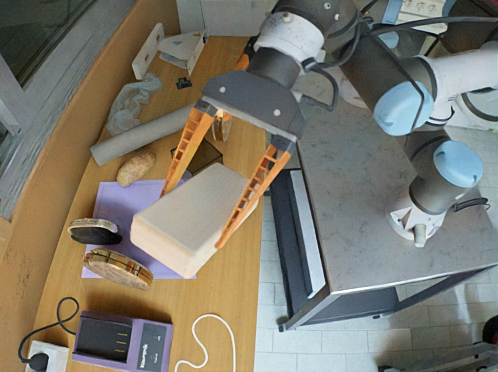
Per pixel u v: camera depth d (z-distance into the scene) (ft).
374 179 2.244
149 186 2.219
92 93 2.452
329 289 1.857
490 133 6.115
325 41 1.139
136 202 2.145
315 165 2.300
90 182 2.231
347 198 2.151
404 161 2.346
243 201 1.030
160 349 1.544
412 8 4.205
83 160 2.426
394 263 1.891
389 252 1.932
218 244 1.025
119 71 2.915
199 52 3.091
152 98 2.736
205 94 1.075
